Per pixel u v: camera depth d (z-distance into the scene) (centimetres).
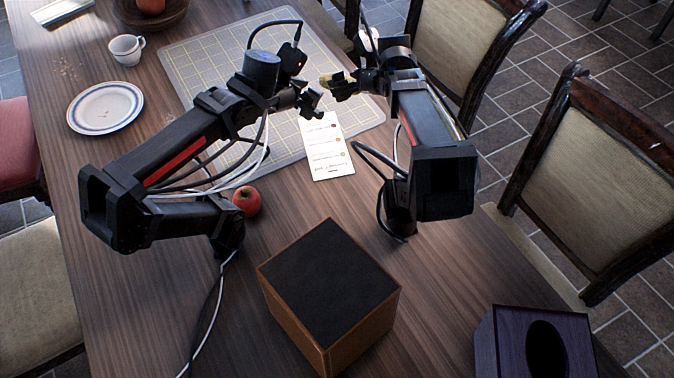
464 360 87.2
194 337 90.6
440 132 69.4
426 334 90.2
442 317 92.0
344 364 83.2
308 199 109.3
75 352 127.8
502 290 94.8
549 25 263.8
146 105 129.2
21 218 200.6
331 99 127.6
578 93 107.6
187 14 153.1
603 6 256.4
